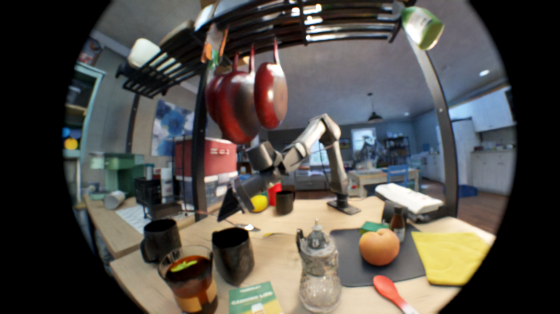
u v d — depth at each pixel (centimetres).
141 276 12.2
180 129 159.1
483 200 103.1
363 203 56.3
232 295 12.7
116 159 43.5
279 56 141.8
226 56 65.5
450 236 18.1
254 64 152.6
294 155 39.0
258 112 40.9
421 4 56.9
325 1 37.5
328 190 381.0
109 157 40.2
